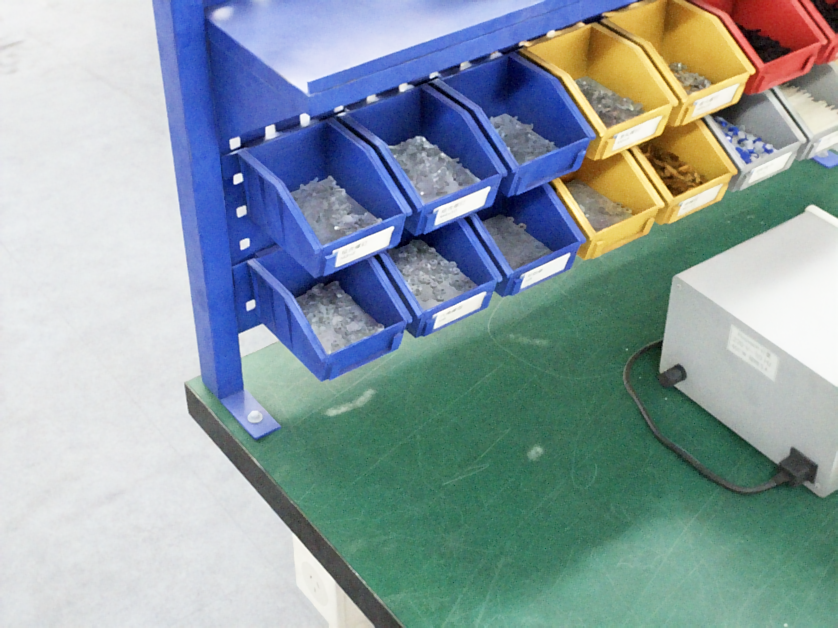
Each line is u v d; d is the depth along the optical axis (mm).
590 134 1349
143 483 2429
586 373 1443
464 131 1319
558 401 1409
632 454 1349
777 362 1269
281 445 1359
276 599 2226
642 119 1384
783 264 1357
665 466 1336
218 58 1171
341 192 1319
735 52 1455
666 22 1523
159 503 2391
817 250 1376
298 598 2228
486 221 1501
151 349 2714
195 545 2316
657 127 1409
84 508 2383
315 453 1350
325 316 1359
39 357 2695
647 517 1284
